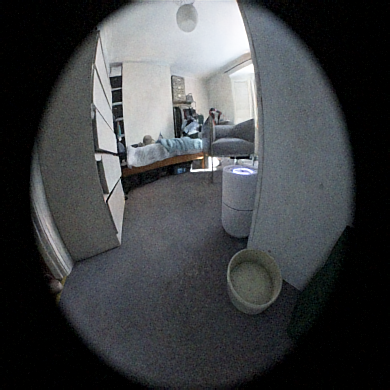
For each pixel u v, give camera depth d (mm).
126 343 141
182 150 1835
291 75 132
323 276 87
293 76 128
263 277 296
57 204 253
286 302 188
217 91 3460
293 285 218
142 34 1154
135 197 1188
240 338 160
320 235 147
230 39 1511
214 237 551
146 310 250
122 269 383
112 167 598
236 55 2059
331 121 84
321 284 83
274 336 125
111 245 483
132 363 97
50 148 188
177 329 207
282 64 137
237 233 488
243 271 344
